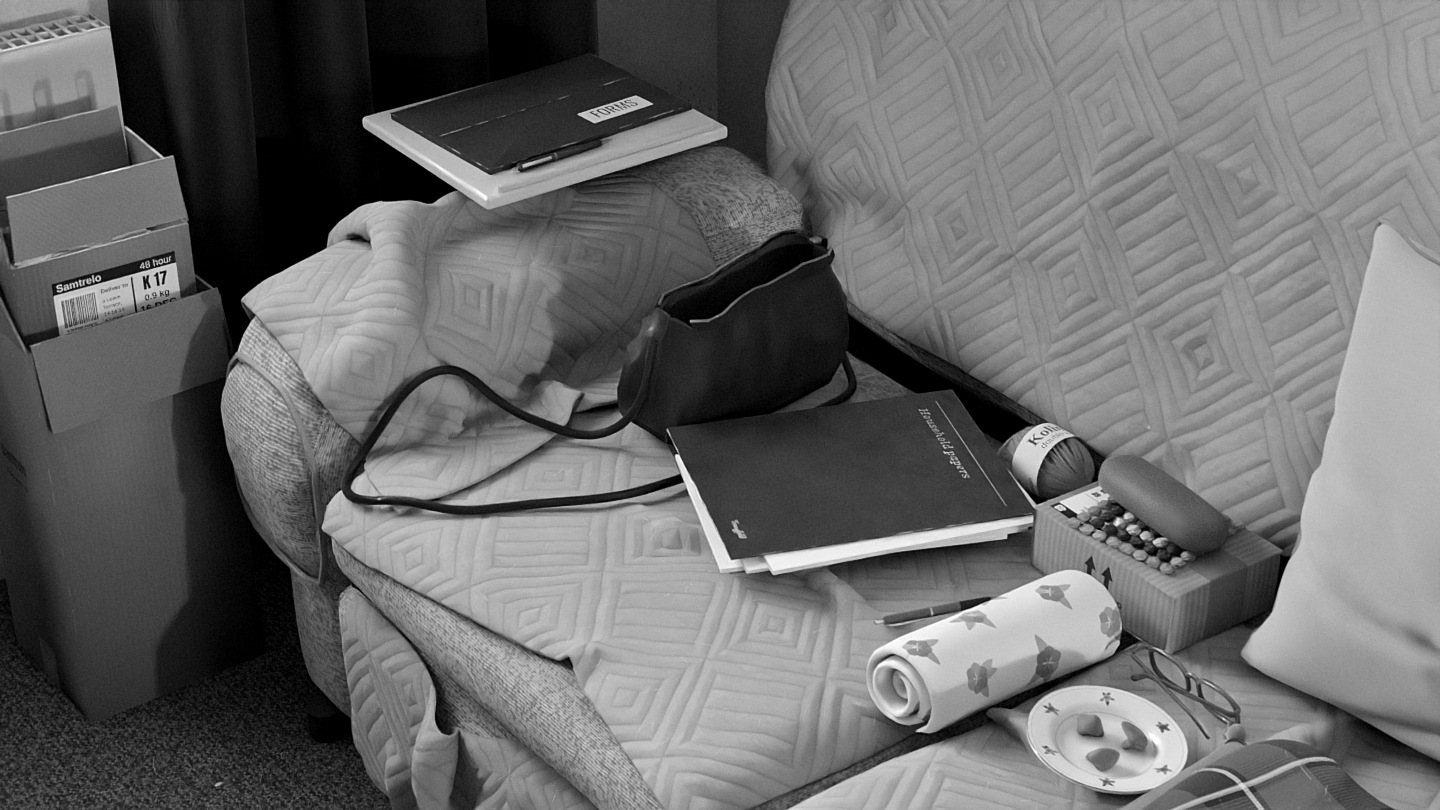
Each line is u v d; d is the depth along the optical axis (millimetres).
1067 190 2590
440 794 2496
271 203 3254
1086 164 2559
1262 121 2365
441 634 2473
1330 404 2340
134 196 2791
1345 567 2119
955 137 2725
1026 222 2641
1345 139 2285
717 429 2590
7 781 2912
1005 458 2679
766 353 2661
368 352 2639
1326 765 1986
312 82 3079
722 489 2496
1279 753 1982
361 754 2805
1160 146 2475
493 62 3375
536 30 3272
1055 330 2615
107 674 2994
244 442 2744
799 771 2217
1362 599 2106
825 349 2730
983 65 2682
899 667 2229
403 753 2625
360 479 2636
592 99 2976
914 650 2224
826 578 2408
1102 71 2519
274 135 3203
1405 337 2076
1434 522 2044
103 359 2805
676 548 2486
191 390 2903
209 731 2994
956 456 2558
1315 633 2160
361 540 2579
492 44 3364
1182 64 2429
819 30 2892
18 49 2898
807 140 2920
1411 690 2087
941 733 2310
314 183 3166
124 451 2880
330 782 2906
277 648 3145
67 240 2765
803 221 2984
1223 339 2452
